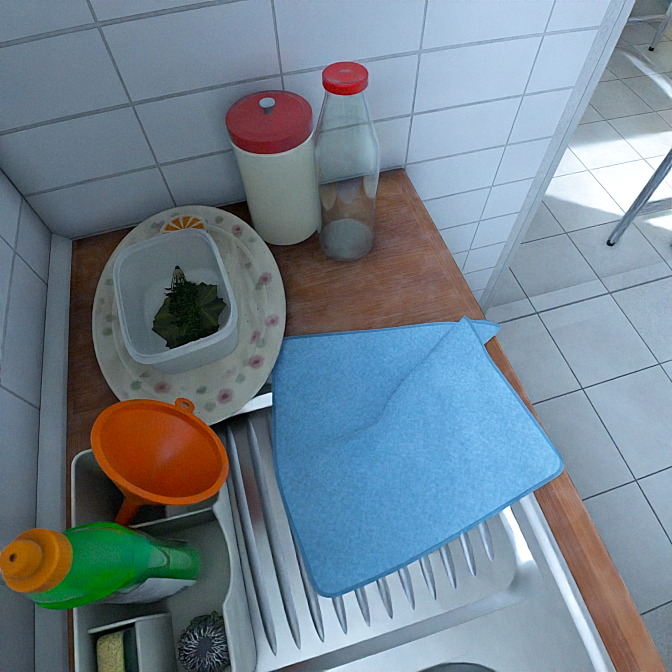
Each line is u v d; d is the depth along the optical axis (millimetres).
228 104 591
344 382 568
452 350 569
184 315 587
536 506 481
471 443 523
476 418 534
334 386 566
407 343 587
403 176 760
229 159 664
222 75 556
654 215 1927
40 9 439
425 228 698
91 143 580
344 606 446
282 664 421
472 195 889
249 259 655
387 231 696
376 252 675
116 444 399
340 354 579
